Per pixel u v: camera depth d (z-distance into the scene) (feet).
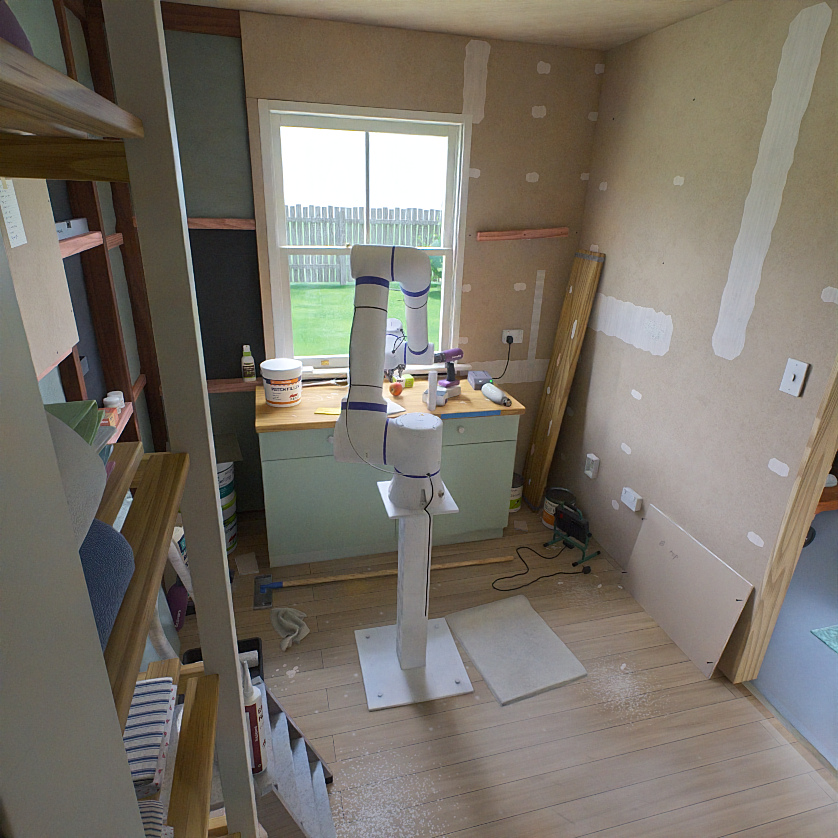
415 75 8.260
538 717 6.636
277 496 8.423
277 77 7.827
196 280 8.843
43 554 0.625
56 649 0.642
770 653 7.715
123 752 0.863
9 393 0.571
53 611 0.641
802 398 5.981
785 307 6.101
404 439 5.903
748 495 6.753
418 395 9.205
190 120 7.813
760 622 6.852
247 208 8.430
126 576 1.391
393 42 8.029
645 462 8.584
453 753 6.175
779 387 6.240
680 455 7.833
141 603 1.428
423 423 5.972
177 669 2.712
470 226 9.314
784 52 5.919
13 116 1.322
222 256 8.809
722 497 7.149
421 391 9.396
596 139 9.238
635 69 8.198
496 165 9.049
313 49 7.812
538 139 9.066
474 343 10.139
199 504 2.352
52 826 0.602
